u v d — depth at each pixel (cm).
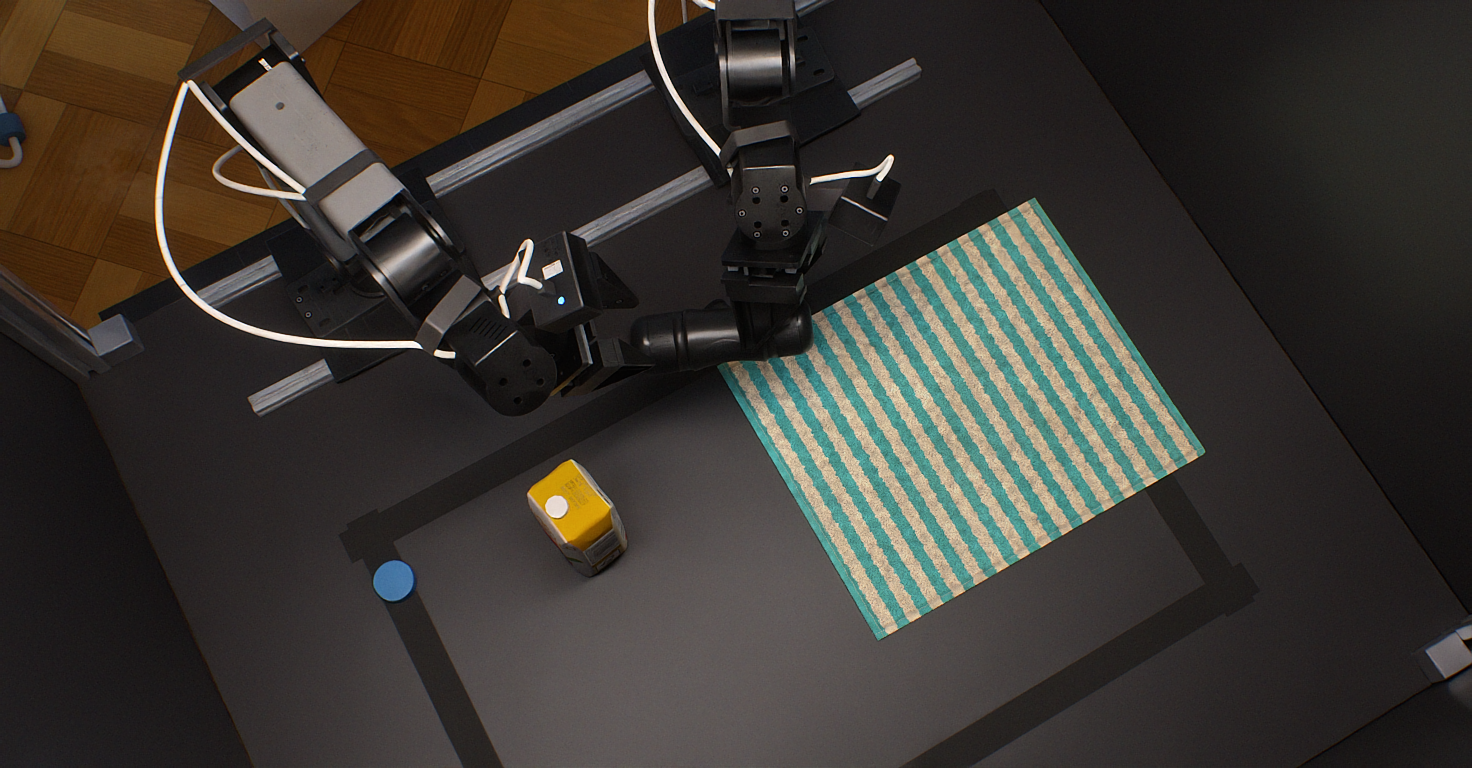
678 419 163.1
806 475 160.9
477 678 155.0
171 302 167.1
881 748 153.1
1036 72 175.4
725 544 159.1
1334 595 157.8
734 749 153.0
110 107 258.6
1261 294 164.3
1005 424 162.6
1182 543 159.3
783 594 157.6
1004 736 153.5
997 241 168.8
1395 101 126.6
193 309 166.5
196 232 252.0
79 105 258.7
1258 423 163.2
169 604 154.0
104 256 250.7
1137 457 161.6
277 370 164.5
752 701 154.4
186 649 151.6
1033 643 156.3
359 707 154.1
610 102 171.8
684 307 166.8
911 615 156.6
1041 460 161.5
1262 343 165.9
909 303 166.6
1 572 115.9
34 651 114.1
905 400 163.4
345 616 156.8
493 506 160.2
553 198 170.5
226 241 251.5
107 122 257.8
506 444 162.2
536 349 113.6
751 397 163.4
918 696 154.6
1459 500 148.3
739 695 154.6
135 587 146.1
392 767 152.4
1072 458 161.6
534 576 158.1
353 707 154.1
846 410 163.0
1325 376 160.3
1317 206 145.4
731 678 155.1
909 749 153.1
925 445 161.9
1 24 263.2
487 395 112.9
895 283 167.3
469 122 258.1
